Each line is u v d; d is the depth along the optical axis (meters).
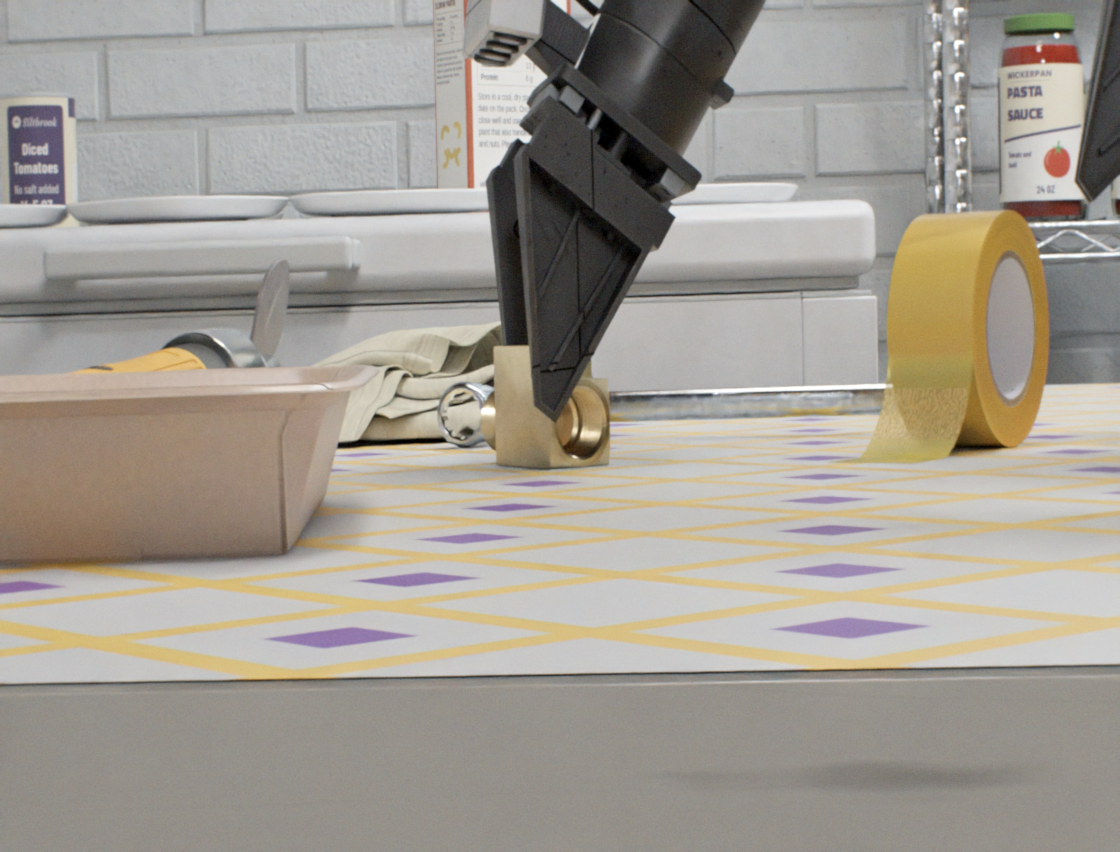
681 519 0.825
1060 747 0.483
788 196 2.282
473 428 1.320
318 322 2.093
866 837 0.487
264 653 0.534
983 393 1.112
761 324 2.061
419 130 2.792
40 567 0.733
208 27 2.809
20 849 0.503
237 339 1.128
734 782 0.489
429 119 2.796
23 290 2.112
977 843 0.485
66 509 0.739
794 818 0.488
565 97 1.075
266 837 0.498
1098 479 0.938
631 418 1.297
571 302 1.085
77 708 0.501
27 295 2.114
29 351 2.116
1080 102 2.428
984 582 0.621
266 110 2.807
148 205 2.149
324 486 0.911
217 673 0.507
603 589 0.632
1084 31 2.725
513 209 1.155
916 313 1.116
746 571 0.663
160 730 0.500
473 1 1.135
